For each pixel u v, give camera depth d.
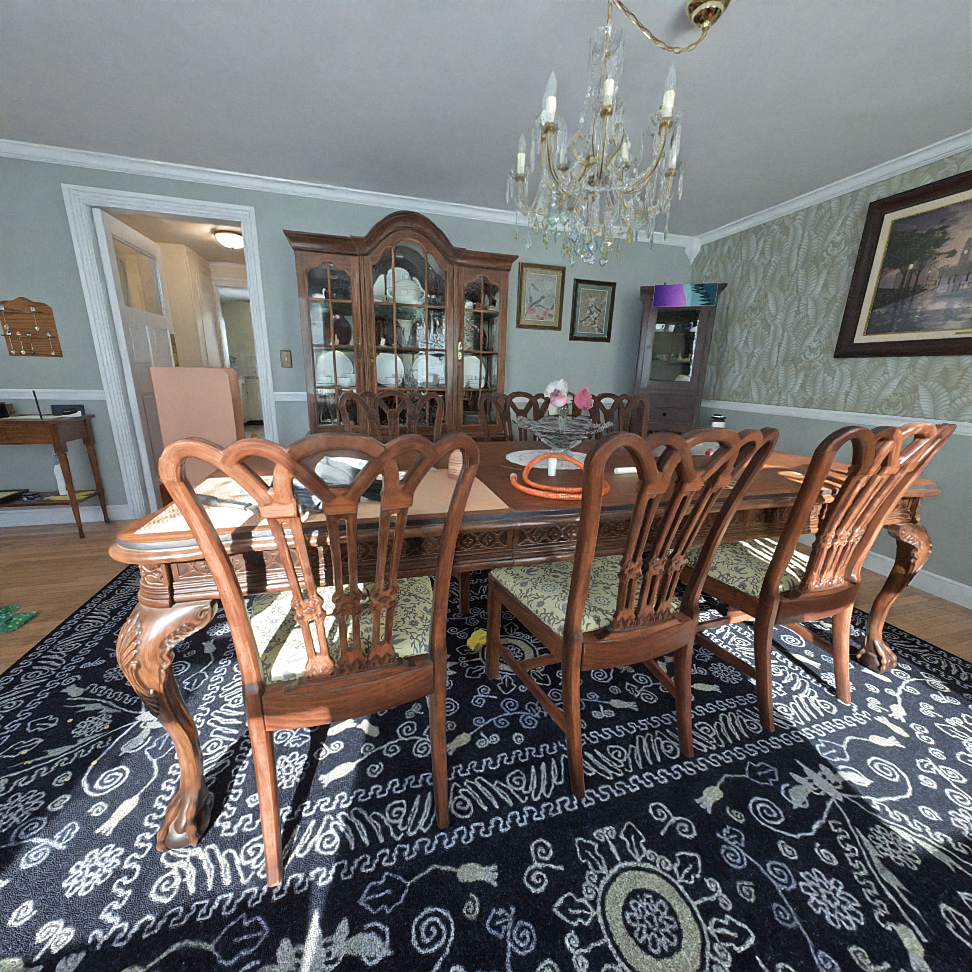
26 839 0.992
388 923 0.859
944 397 2.199
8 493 2.729
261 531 0.865
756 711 1.434
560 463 1.591
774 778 1.195
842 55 1.579
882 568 2.490
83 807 1.067
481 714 1.391
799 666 1.666
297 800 1.099
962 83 1.709
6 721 1.314
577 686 1.109
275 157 2.464
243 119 2.093
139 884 0.913
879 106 1.865
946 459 2.203
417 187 2.816
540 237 3.363
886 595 1.585
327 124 2.116
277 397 3.121
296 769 1.183
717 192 2.769
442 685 1.020
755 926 0.870
